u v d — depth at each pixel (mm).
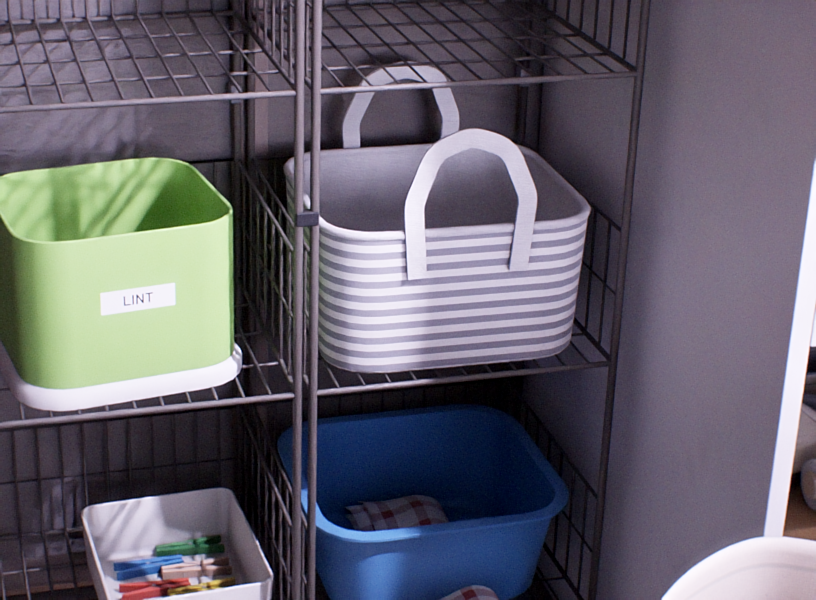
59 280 1481
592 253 1676
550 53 1810
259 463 1801
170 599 1650
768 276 1373
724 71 1419
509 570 1750
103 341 1519
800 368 1360
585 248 1759
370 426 1904
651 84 1564
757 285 1393
